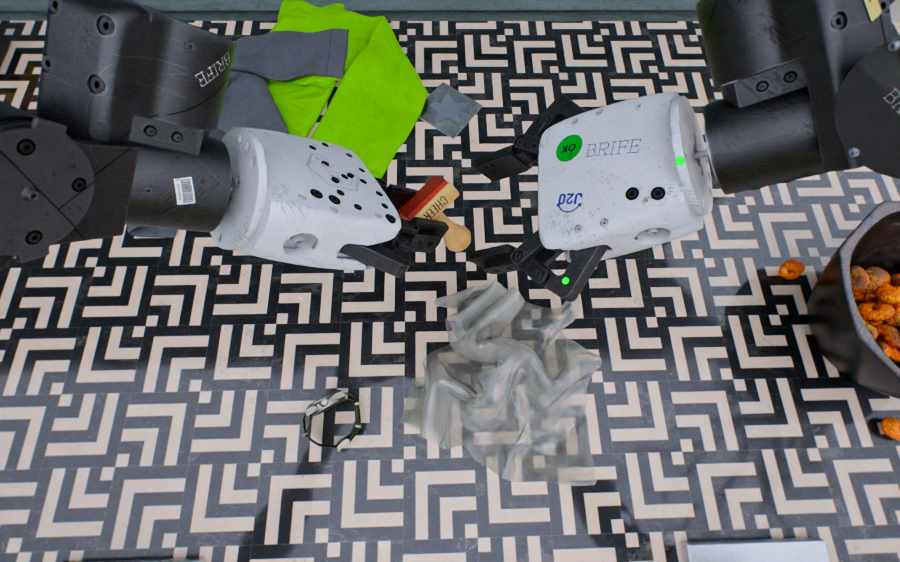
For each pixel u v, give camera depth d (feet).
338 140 2.193
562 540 1.619
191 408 1.750
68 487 1.644
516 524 1.634
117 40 0.625
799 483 1.703
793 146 0.784
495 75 2.368
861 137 0.650
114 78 0.641
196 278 1.937
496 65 2.392
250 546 1.591
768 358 1.869
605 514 1.651
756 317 1.930
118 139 0.682
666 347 1.876
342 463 1.693
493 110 2.287
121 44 0.630
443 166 2.163
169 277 1.936
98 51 0.626
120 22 0.620
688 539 1.629
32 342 1.826
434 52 2.414
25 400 1.747
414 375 1.813
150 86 0.696
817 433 1.768
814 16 0.683
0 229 0.557
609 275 1.984
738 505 1.672
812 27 0.691
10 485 1.643
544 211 1.073
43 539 1.585
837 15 0.673
